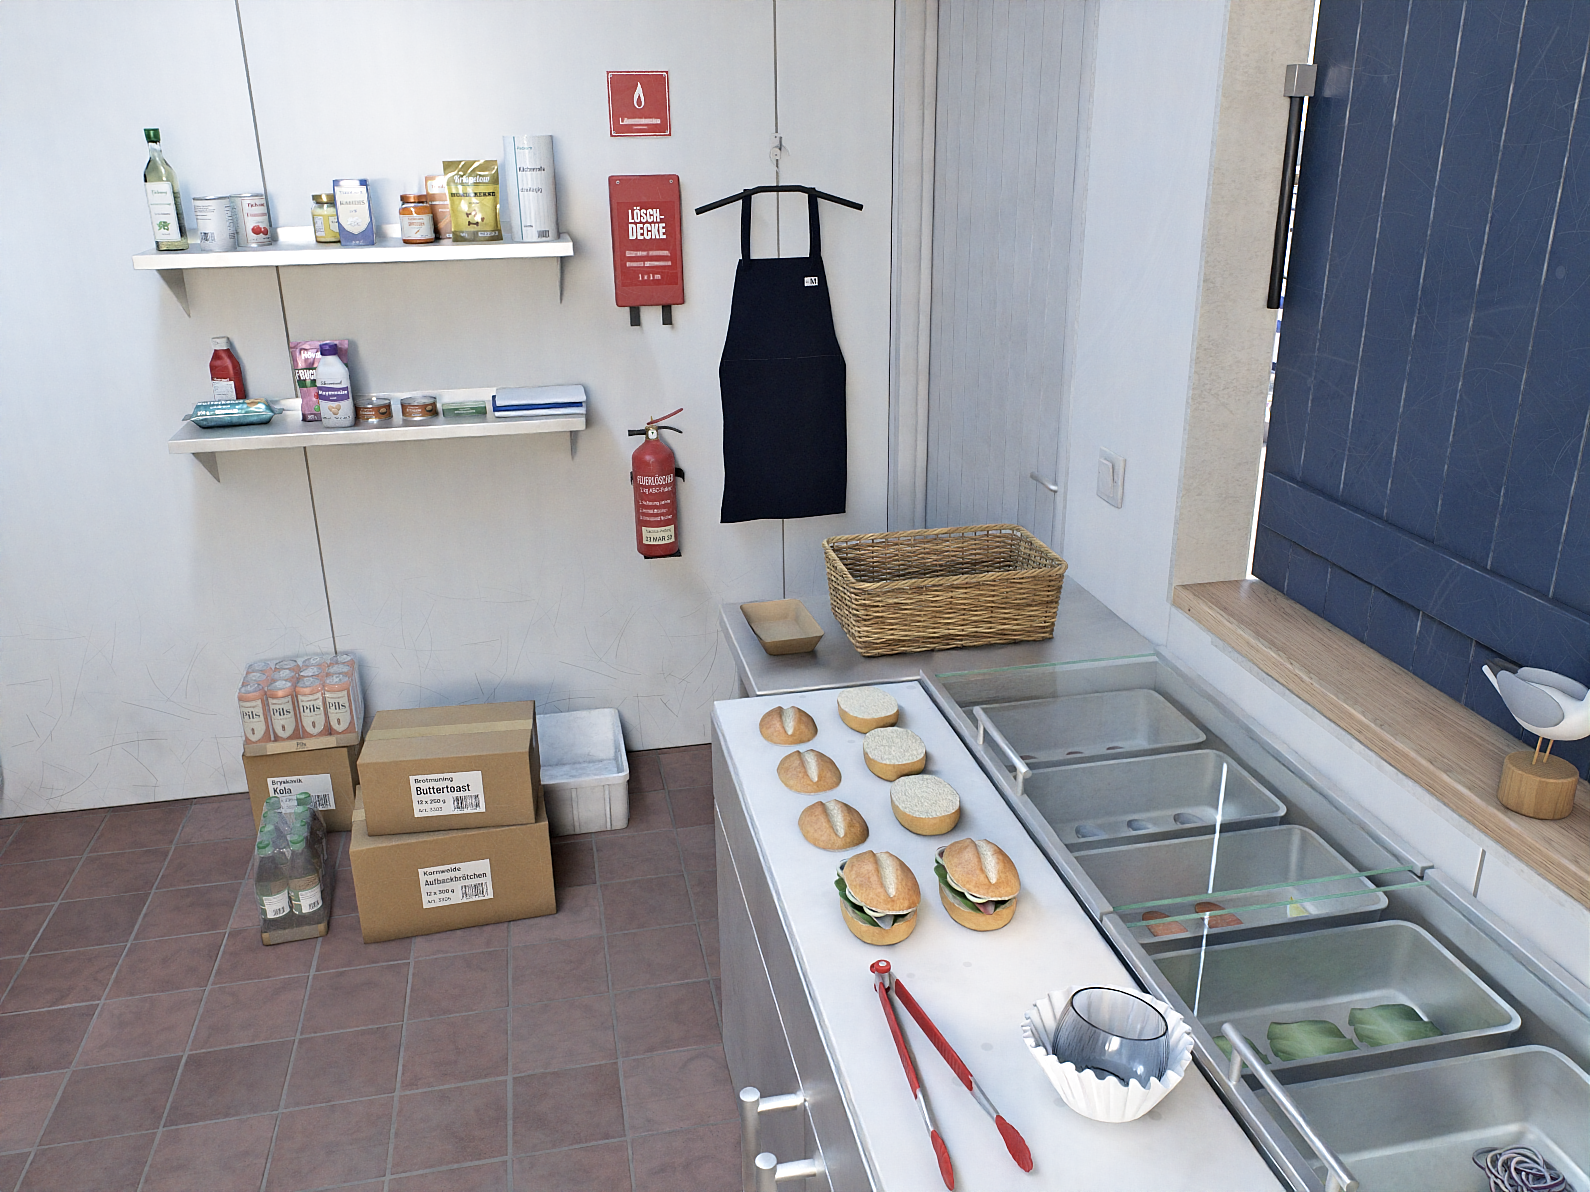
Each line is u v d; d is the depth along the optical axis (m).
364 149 2.970
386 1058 2.475
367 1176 2.200
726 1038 2.038
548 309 3.181
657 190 3.098
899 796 1.545
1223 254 1.799
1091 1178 1.023
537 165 2.854
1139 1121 1.080
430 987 2.675
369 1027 2.562
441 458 3.253
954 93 2.969
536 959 2.759
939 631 2.006
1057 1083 1.087
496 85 2.982
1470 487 1.500
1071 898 1.386
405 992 2.661
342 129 2.946
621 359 3.261
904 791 1.556
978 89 2.816
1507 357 1.426
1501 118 1.404
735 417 3.326
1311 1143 0.982
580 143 3.063
